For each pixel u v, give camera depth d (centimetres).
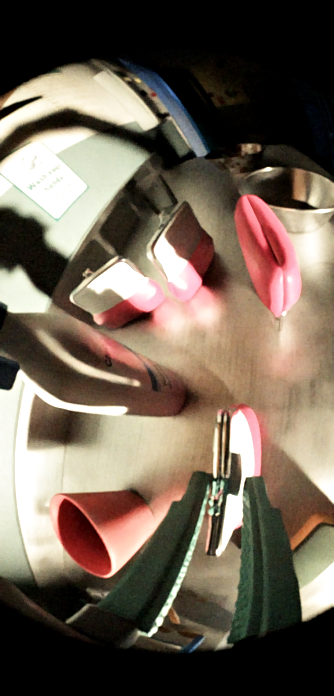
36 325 8.5
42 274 26.0
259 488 7.0
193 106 79.9
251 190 22.3
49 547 17.7
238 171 30.9
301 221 16.8
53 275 28.0
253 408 17.2
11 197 16.4
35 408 23.9
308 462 12.5
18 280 22.2
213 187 34.0
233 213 27.6
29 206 20.2
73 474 25.4
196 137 120.4
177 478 18.1
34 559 12.9
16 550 11.8
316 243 18.3
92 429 26.3
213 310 23.2
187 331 24.0
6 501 16.0
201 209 32.3
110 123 27.4
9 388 5.8
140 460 21.0
